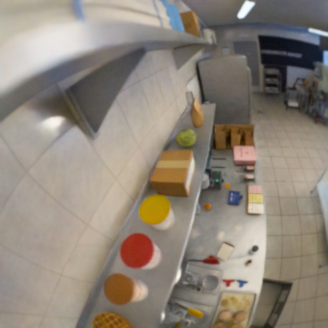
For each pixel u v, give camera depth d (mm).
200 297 585
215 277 643
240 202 987
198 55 1905
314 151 1973
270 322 554
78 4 58
